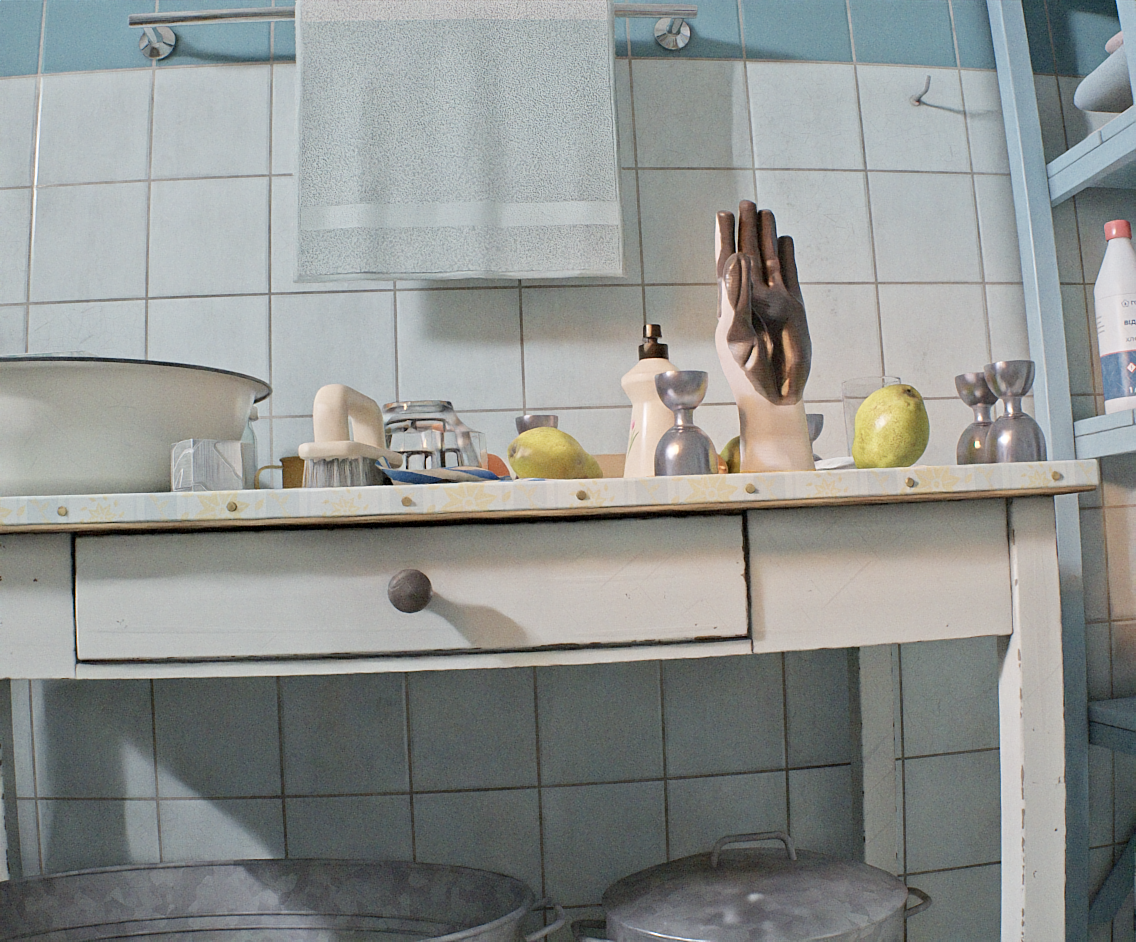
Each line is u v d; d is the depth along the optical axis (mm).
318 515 837
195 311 1361
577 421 1388
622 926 1004
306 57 1312
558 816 1338
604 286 1407
